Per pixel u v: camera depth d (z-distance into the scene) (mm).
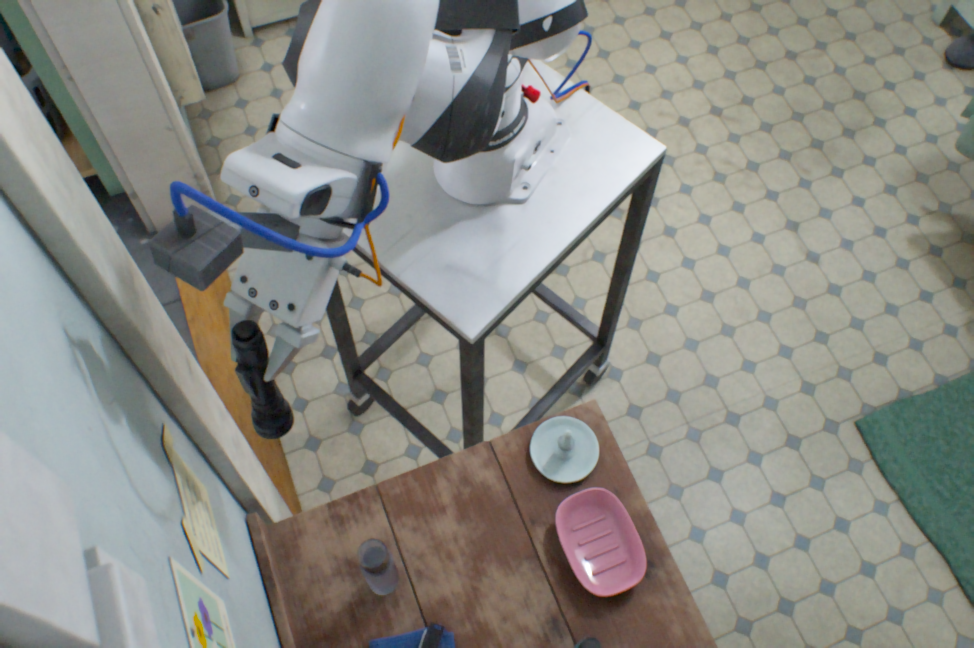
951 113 2541
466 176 1307
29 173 526
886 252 2319
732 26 2685
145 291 782
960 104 2557
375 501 1120
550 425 1162
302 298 703
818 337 2200
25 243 543
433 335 2184
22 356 466
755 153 2462
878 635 1874
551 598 1069
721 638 1866
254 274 715
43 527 360
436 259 1297
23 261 526
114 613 387
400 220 1328
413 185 1358
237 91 2534
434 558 1088
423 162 1378
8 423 414
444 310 1258
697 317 2220
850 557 1949
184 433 853
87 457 518
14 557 322
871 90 2576
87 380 575
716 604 1898
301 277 701
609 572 1079
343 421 2076
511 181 1311
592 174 1373
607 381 2135
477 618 1057
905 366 2167
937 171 2444
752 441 2070
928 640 1871
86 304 643
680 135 2487
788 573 1931
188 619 613
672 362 2161
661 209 2370
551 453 1147
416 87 678
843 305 2243
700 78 2586
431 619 1055
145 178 2134
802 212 2373
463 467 1143
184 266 576
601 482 1136
